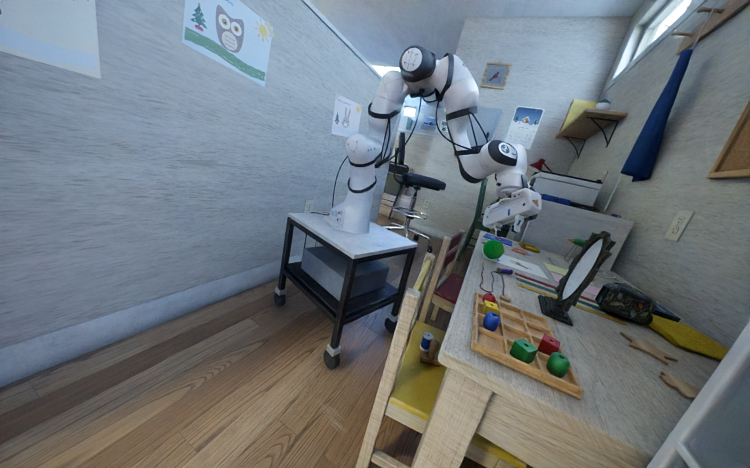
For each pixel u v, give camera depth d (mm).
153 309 838
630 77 1751
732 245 661
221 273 1037
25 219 551
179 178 793
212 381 722
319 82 1191
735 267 634
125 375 681
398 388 513
